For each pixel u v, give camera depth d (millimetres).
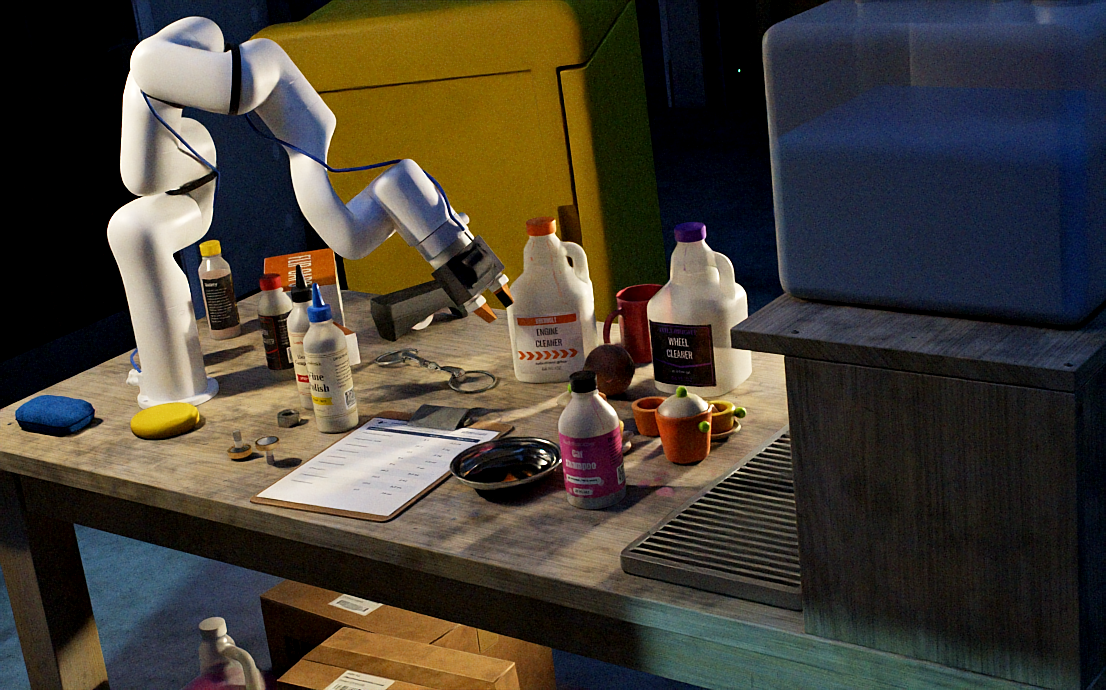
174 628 4054
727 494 2184
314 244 6271
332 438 2562
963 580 1745
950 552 1743
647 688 3566
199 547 2532
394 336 2918
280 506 2352
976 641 1760
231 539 2482
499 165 3597
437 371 2739
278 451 2540
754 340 1797
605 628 2107
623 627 2089
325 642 2797
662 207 6838
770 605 1950
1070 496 1644
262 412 2694
